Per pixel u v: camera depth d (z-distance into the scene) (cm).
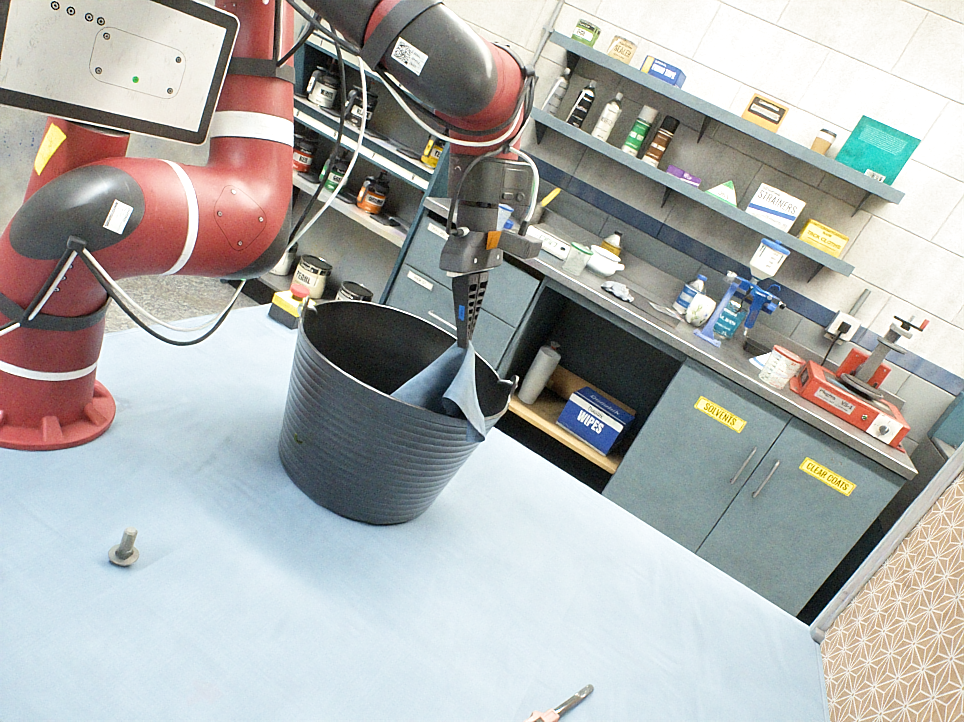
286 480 102.8
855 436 223.1
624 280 291.0
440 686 81.8
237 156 88.1
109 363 109.2
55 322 81.7
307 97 314.7
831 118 258.6
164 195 77.0
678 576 127.9
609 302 243.6
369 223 300.8
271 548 89.4
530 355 301.9
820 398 237.4
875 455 220.7
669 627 112.5
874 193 239.1
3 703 59.7
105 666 66.4
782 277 275.5
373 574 93.4
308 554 91.4
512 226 279.4
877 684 102.5
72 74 72.6
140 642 70.2
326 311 109.5
